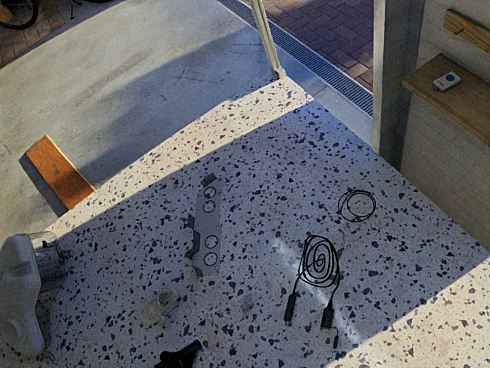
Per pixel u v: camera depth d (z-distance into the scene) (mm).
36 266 769
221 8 2716
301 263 893
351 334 803
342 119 2050
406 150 1432
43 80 2505
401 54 1011
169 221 974
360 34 2420
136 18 2780
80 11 2985
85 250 945
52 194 1938
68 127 2203
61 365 788
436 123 1144
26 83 2518
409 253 889
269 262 899
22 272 758
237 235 941
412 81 864
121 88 2341
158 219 979
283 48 2398
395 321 811
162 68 2403
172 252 928
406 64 1053
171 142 1114
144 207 1002
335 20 2518
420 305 825
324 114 1126
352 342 794
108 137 2121
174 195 1015
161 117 2164
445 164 1267
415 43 958
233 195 1002
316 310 835
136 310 854
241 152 1074
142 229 967
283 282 872
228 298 860
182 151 1093
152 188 1033
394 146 1474
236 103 1176
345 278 868
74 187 1935
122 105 2253
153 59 2466
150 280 892
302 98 1166
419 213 940
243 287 871
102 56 2559
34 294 763
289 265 893
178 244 938
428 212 940
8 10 3082
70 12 3007
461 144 1112
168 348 806
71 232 976
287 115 1134
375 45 953
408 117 1255
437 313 813
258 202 986
